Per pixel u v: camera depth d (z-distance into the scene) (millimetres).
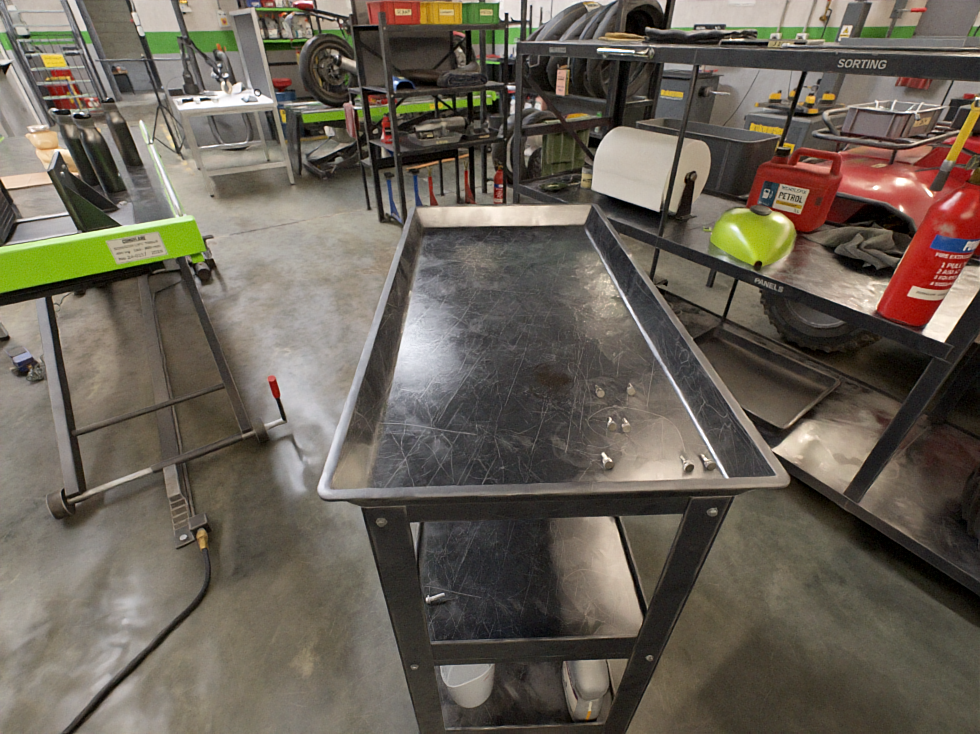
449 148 3287
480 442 554
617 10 2648
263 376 2114
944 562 1198
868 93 3962
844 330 2060
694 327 2142
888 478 1426
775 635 1205
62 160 1319
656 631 667
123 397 2001
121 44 11436
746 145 2370
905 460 1484
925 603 1268
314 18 6168
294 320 2516
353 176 4923
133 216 1383
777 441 1555
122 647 1193
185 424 1862
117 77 11672
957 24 3416
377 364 635
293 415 1901
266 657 1171
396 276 831
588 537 874
